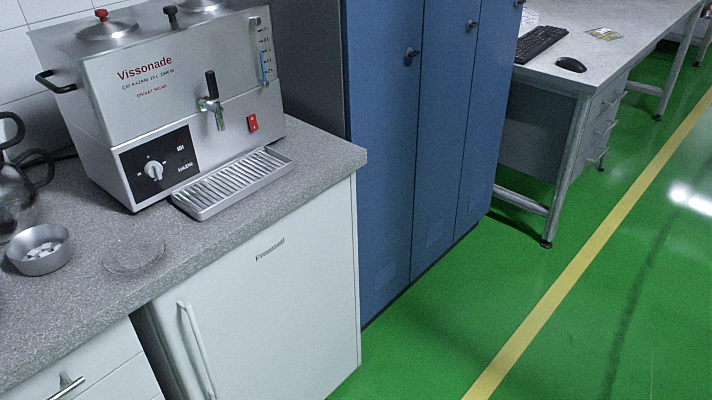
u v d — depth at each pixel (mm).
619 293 2040
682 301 2000
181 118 1034
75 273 921
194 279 1006
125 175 990
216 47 1029
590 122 1973
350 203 1316
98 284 897
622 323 1921
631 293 2039
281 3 1265
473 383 1732
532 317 1953
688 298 2011
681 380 1723
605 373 1751
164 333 1013
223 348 1157
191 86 1021
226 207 1064
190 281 1000
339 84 1259
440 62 1511
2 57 1110
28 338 806
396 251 1778
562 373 1755
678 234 2315
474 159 1971
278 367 1363
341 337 1566
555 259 2204
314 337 1443
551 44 2078
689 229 2341
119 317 880
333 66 1243
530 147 2129
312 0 1187
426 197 1789
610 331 1892
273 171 1137
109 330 924
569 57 1895
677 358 1793
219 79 1064
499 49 1766
